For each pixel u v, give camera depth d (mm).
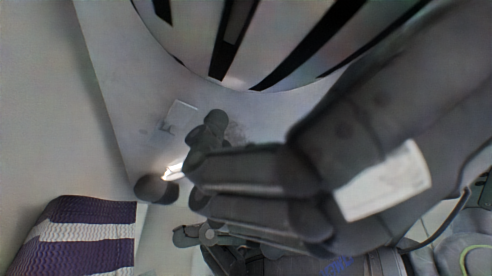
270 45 89
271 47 90
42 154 190
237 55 98
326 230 67
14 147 159
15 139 158
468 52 51
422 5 87
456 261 152
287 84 126
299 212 69
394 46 58
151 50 210
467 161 60
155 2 92
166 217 891
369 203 60
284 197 75
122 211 209
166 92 255
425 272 155
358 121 52
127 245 198
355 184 61
